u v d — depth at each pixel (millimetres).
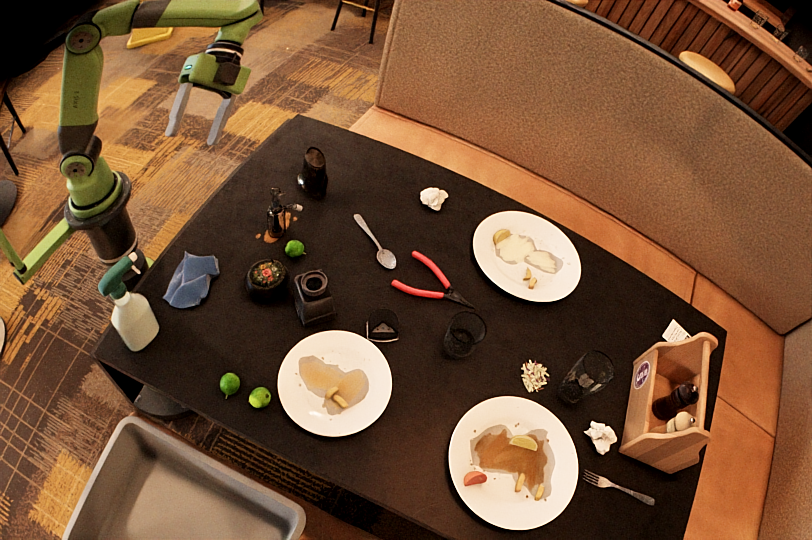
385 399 1092
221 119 650
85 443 1627
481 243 1233
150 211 1863
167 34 2090
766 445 1713
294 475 1776
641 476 1210
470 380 1167
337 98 2203
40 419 1596
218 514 1275
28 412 1588
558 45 1172
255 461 1757
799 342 1728
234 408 1044
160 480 1257
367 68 2306
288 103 2139
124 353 1013
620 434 1221
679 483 1231
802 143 2213
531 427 1161
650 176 1509
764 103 2263
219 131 661
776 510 1547
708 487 1610
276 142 1212
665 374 1258
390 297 1171
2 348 1584
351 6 2468
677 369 1219
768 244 1490
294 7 2378
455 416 1141
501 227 1265
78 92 555
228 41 552
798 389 1648
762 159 1205
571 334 1252
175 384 1026
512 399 1149
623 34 1076
